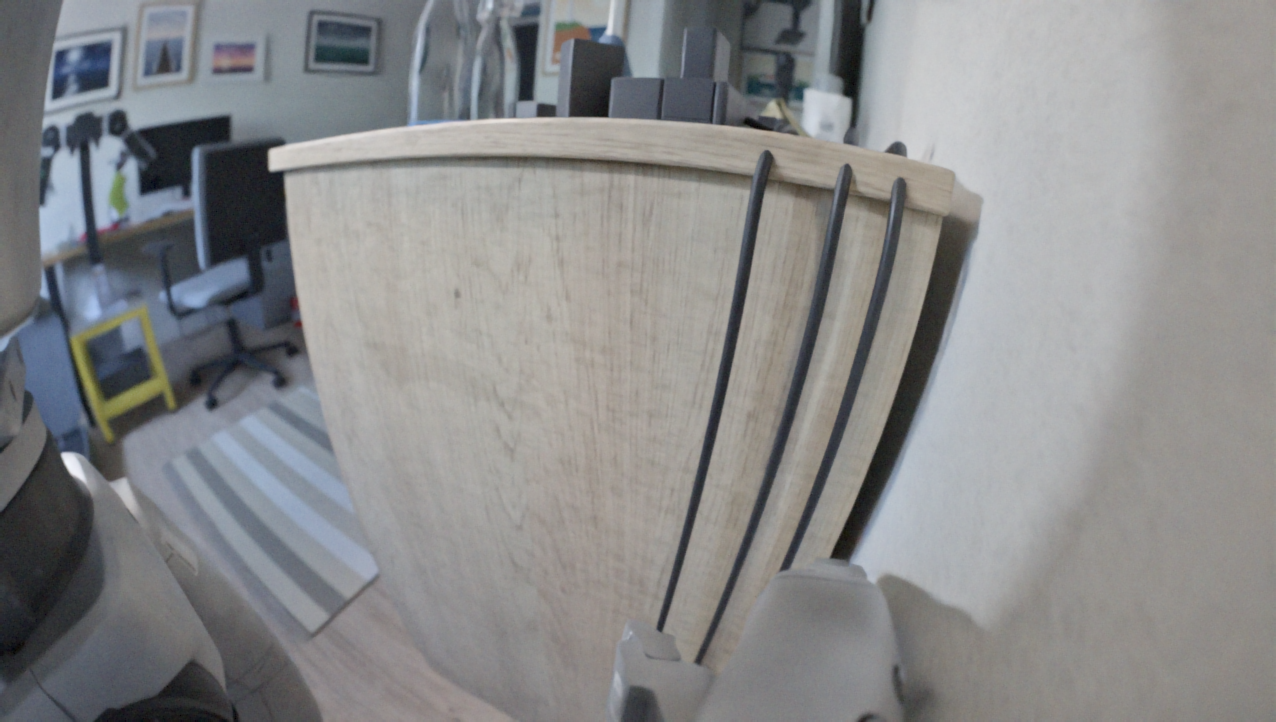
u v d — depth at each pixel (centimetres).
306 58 204.6
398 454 41.7
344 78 241.0
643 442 29.3
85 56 70.2
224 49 149.9
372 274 33.7
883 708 5.7
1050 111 10.0
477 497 38.8
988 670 8.1
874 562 22.5
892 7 50.9
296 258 38.2
